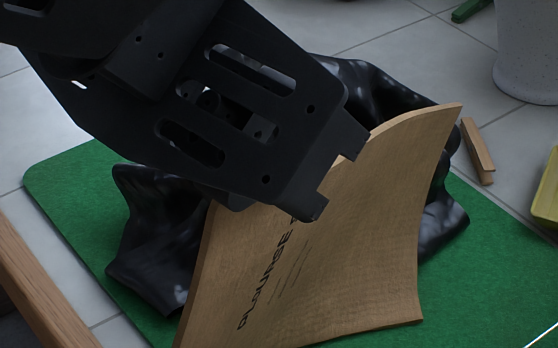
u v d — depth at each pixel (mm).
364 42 785
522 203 620
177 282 534
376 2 843
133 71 278
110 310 542
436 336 522
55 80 321
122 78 276
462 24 813
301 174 261
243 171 267
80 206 611
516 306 539
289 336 504
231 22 289
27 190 627
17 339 1064
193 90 338
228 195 317
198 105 303
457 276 560
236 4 291
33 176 636
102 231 591
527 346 493
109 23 242
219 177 270
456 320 531
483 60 765
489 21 818
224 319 411
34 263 570
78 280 562
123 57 273
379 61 761
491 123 693
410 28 805
